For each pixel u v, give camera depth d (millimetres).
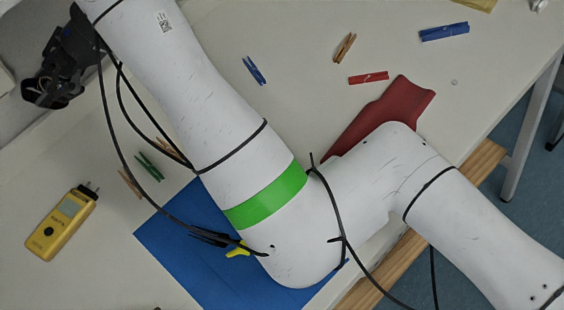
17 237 1101
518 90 1113
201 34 1282
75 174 1151
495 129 2067
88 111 1214
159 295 1011
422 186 875
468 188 875
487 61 1153
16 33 1046
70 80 1050
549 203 1913
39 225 1080
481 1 1210
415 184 880
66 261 1064
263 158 830
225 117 823
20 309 1031
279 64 1216
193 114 821
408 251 1672
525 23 1185
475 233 841
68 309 1020
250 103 1178
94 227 1090
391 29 1222
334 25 1246
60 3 1076
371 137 929
